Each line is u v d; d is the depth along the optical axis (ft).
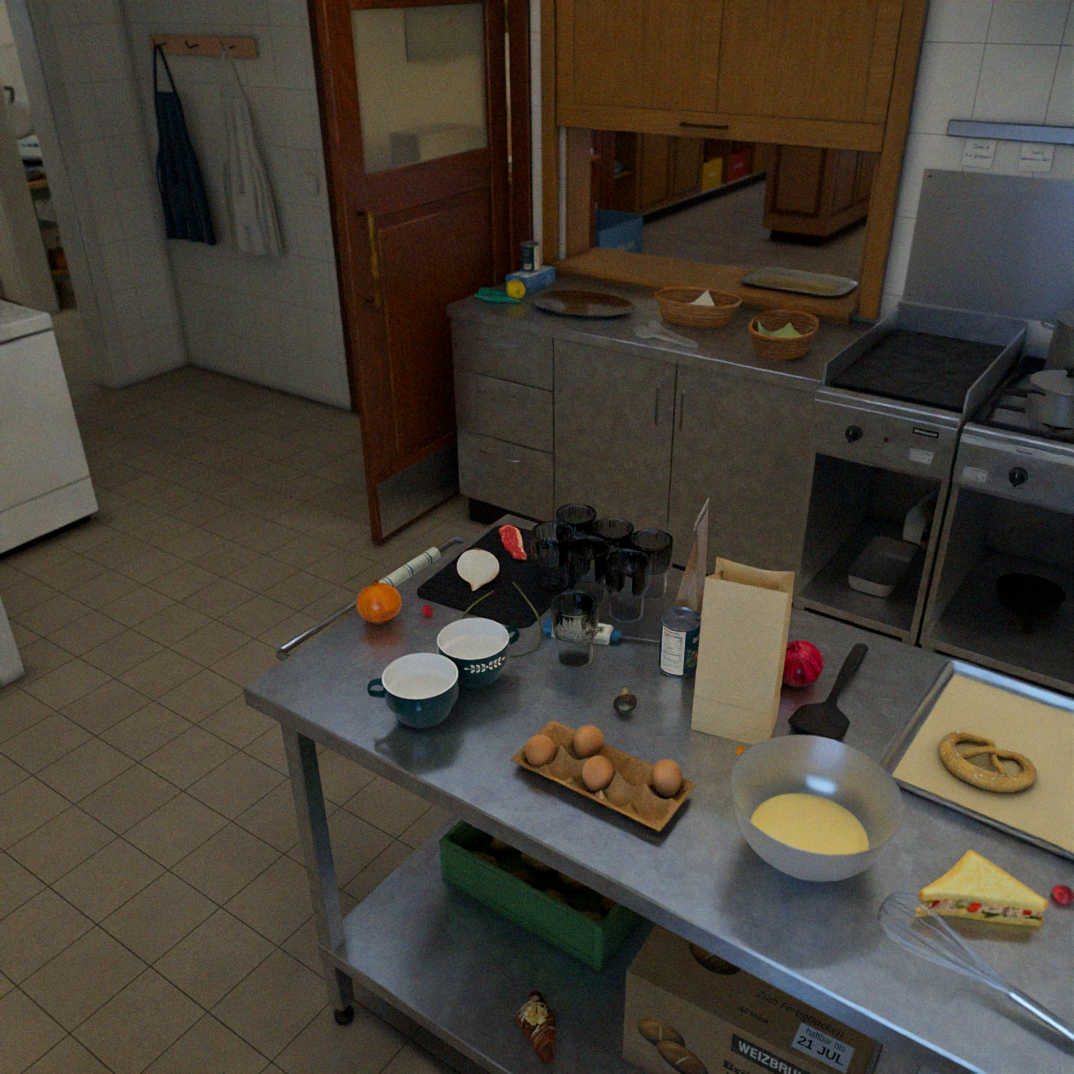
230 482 14.508
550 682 5.552
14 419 12.170
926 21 9.649
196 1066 6.743
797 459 10.083
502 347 11.708
